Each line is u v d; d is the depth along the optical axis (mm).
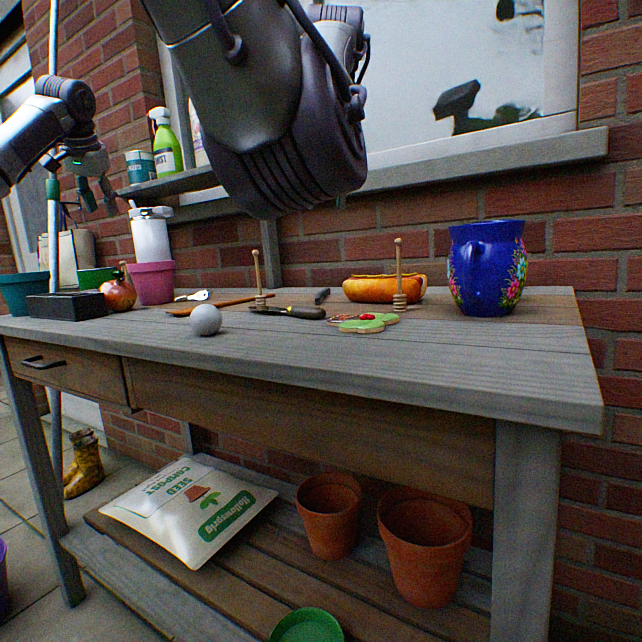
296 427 418
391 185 799
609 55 594
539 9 1765
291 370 350
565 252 684
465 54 1973
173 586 817
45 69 1491
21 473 1726
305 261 1001
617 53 588
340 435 386
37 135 591
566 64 687
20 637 933
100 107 1344
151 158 1091
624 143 608
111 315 760
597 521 747
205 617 740
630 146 605
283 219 1011
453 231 477
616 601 756
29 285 850
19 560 1202
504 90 1914
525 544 293
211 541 872
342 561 850
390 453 358
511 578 305
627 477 703
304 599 764
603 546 750
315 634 688
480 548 899
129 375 591
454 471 326
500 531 302
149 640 919
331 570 828
